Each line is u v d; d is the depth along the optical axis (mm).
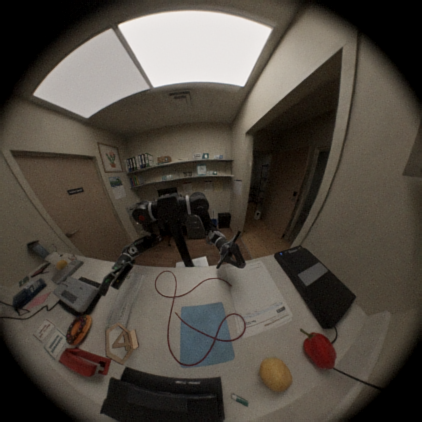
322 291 159
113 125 627
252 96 490
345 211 174
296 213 1350
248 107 629
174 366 78
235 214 1840
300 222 2222
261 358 87
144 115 718
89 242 670
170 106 704
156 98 509
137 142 1194
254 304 225
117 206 1188
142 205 327
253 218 2713
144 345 105
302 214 2066
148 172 1591
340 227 198
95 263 310
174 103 670
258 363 79
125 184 1350
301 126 755
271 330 143
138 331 133
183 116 971
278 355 82
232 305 235
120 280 162
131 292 237
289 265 299
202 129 1281
